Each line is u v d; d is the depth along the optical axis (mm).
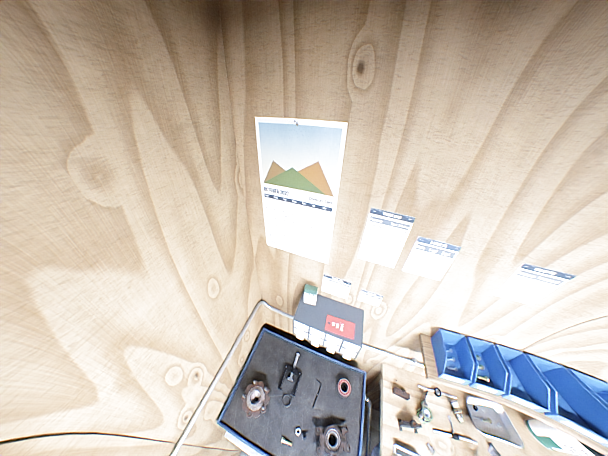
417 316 596
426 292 531
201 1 309
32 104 161
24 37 153
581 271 329
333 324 630
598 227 286
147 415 357
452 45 255
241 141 513
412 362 722
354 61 324
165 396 406
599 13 197
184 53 309
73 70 181
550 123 248
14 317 173
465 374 489
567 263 332
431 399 691
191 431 525
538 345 460
